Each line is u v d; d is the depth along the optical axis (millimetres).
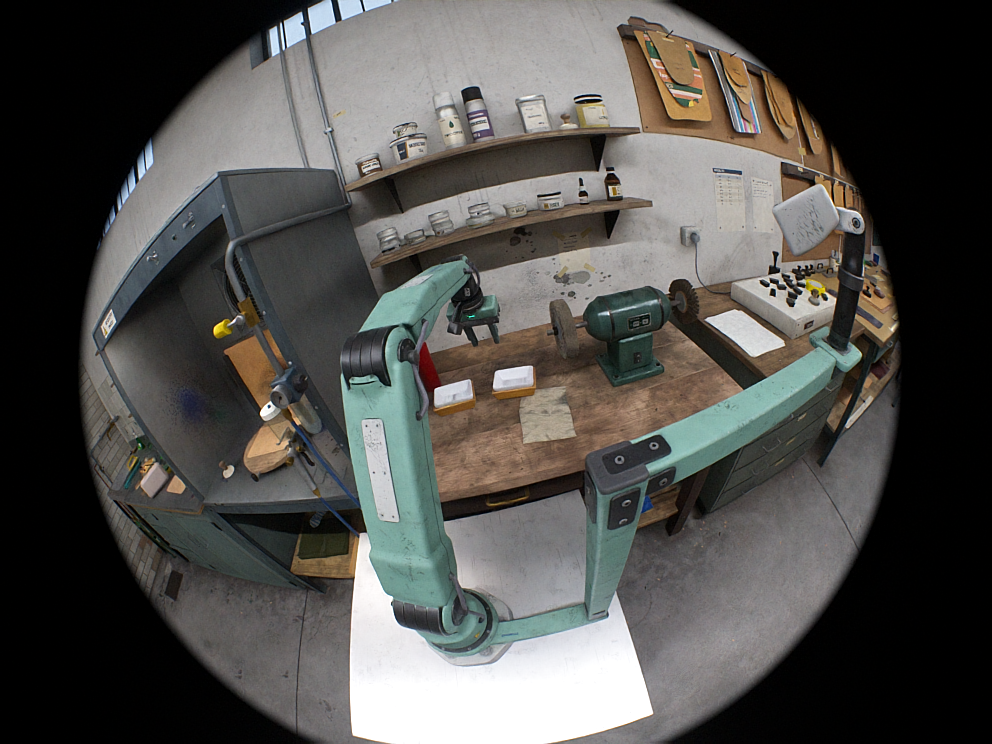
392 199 938
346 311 814
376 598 562
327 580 1324
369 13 483
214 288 885
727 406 179
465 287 639
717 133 794
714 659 592
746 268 1152
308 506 777
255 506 783
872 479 674
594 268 1132
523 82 738
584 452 694
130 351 558
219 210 350
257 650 868
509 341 1192
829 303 699
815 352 181
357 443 329
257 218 444
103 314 349
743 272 1163
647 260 1126
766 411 162
